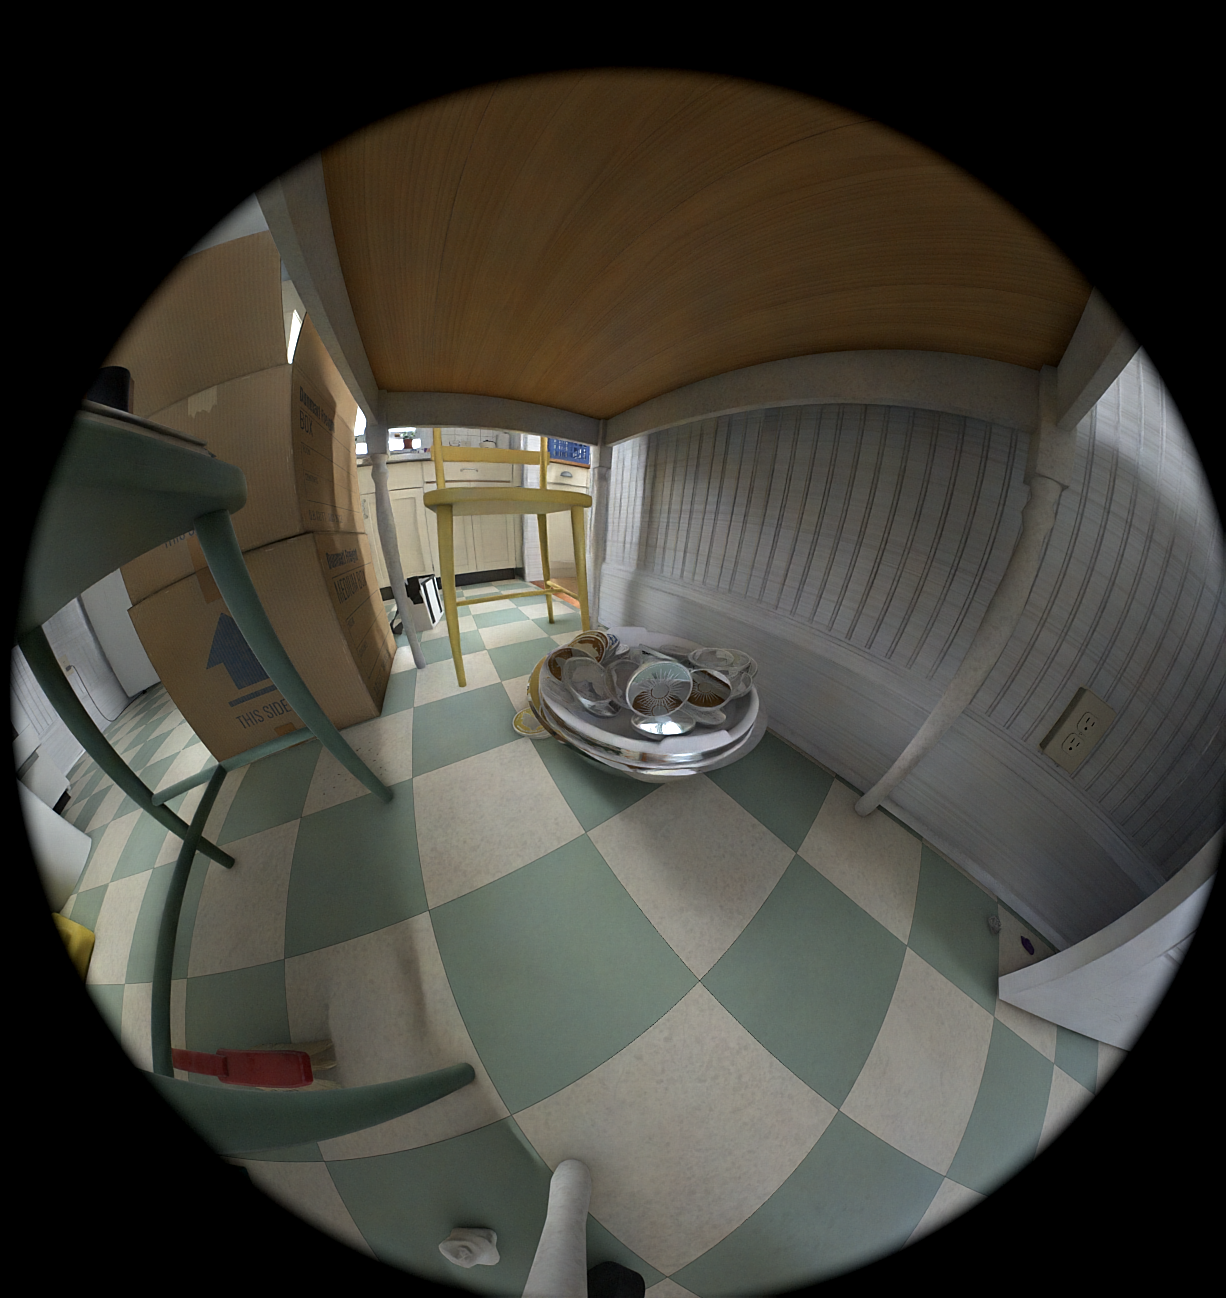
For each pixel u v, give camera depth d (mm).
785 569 442
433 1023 106
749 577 513
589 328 205
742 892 259
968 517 161
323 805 253
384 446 308
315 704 181
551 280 108
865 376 145
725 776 424
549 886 255
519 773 392
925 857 253
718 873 282
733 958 194
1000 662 174
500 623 968
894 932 175
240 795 186
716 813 361
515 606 1183
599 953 199
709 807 370
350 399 243
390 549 437
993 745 190
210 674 149
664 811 361
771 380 242
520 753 428
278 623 235
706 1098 76
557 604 1244
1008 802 161
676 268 91
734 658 460
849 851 291
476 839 288
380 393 234
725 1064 103
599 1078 95
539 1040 119
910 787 316
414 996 120
